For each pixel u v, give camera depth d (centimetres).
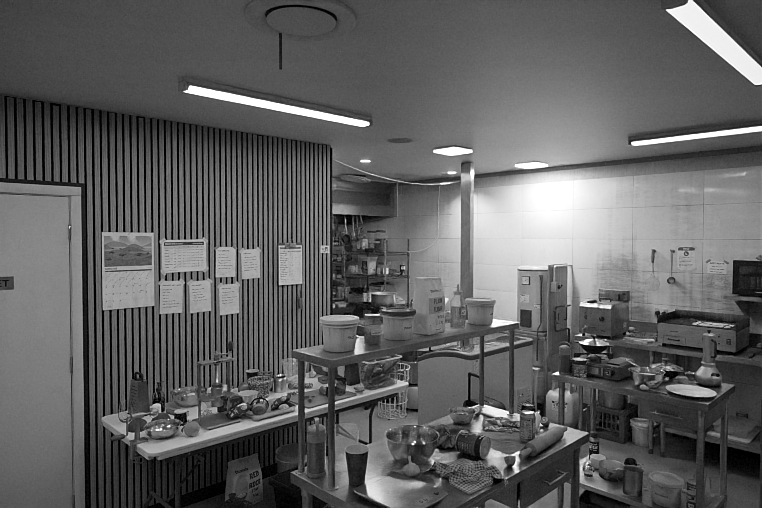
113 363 324.5
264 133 389.9
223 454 376.0
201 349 363.2
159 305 344.2
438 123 355.1
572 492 243.5
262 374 364.4
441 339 226.4
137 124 332.6
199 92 257.8
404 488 184.2
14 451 290.6
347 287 756.3
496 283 623.4
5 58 227.3
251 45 211.6
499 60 229.0
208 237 366.4
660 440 439.6
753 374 445.6
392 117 337.6
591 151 468.8
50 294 301.0
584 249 547.3
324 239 434.2
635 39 204.6
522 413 231.0
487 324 259.8
